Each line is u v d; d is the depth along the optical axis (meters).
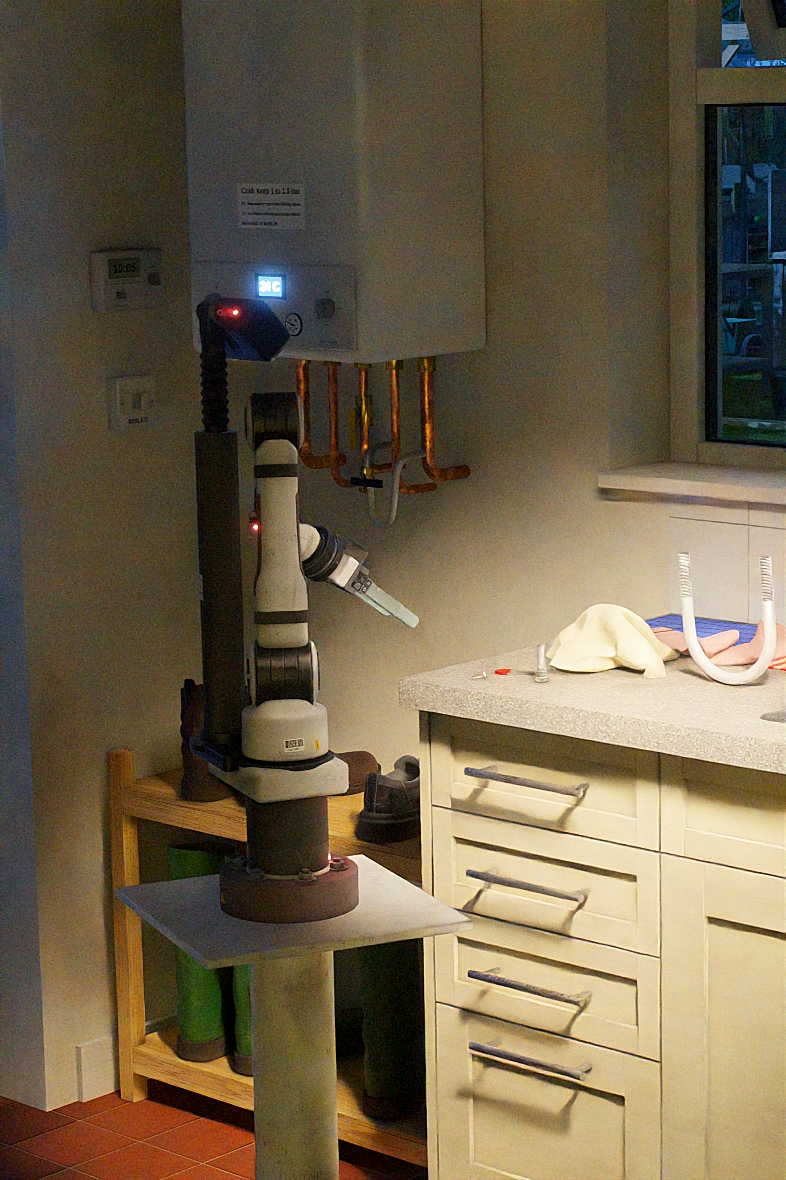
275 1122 3.421
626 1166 3.761
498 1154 3.932
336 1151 3.463
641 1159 3.741
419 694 3.844
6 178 4.529
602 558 4.394
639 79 4.314
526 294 4.424
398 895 3.447
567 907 3.777
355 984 4.914
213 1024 4.738
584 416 4.379
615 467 4.369
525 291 4.425
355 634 4.792
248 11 4.348
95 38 4.636
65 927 4.788
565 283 4.367
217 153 4.439
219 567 3.399
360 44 4.204
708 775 3.571
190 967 4.710
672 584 4.295
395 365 4.503
